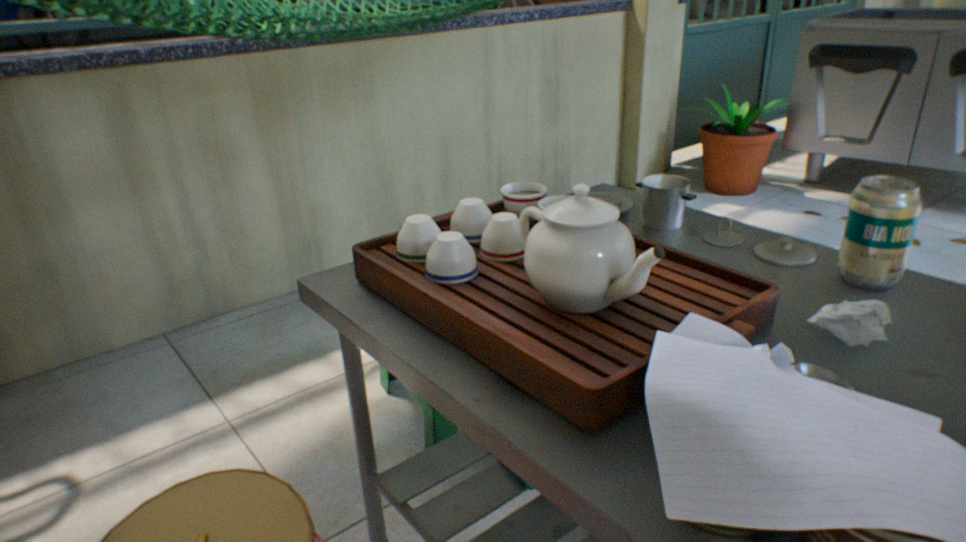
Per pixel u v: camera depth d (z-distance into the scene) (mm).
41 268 1428
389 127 1841
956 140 2099
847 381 591
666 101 2427
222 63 1523
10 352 1443
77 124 1387
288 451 1224
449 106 1942
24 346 1455
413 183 1949
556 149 2268
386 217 1927
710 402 409
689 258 735
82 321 1511
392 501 888
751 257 834
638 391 553
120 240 1506
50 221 1411
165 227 1557
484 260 767
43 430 1310
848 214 738
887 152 2229
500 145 2109
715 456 400
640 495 476
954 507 327
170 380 1451
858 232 724
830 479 351
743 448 388
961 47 2010
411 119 1877
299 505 723
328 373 1452
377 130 1821
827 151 2345
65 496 1143
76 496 1142
